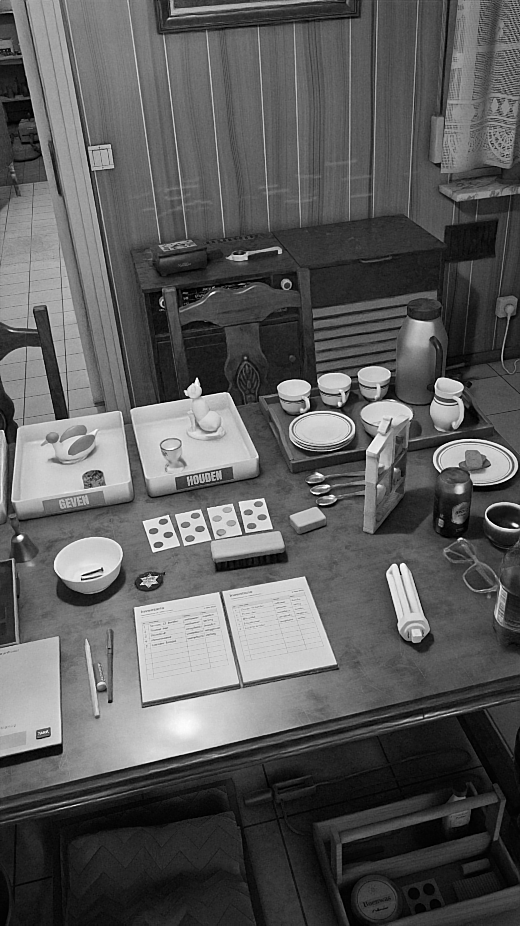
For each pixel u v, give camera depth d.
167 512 1.538
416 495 1.535
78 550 1.403
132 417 1.760
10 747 1.079
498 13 2.651
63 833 1.780
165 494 1.583
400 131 2.966
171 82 2.691
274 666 1.186
